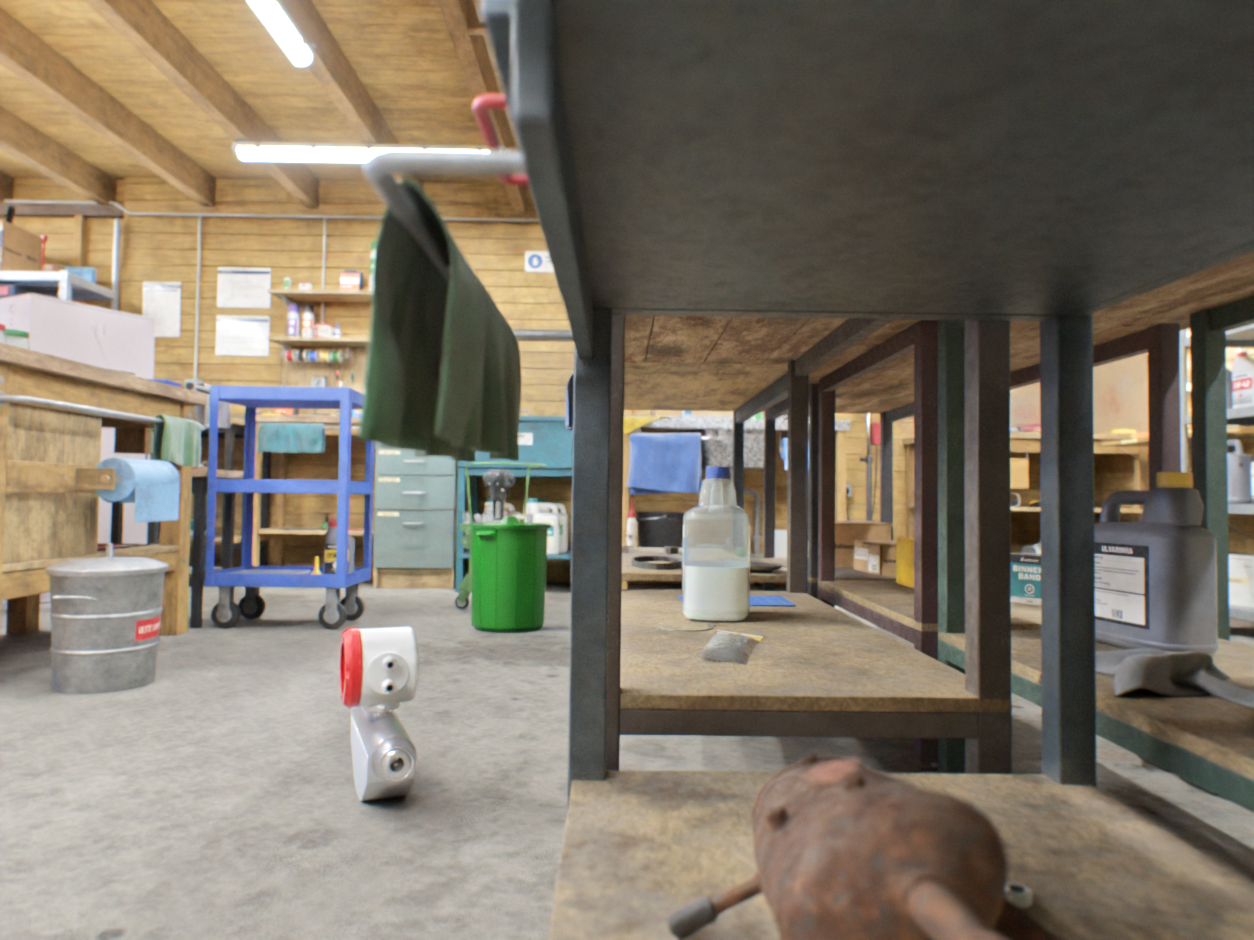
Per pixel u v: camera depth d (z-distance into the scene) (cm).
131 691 208.7
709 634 141.7
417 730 177.4
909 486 478.2
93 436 248.2
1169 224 60.8
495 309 67.1
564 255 51.3
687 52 38.2
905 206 57.8
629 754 162.7
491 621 303.8
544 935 95.3
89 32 334.7
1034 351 193.2
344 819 128.5
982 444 99.7
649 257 70.9
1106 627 135.4
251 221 488.1
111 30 333.1
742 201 57.2
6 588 210.4
